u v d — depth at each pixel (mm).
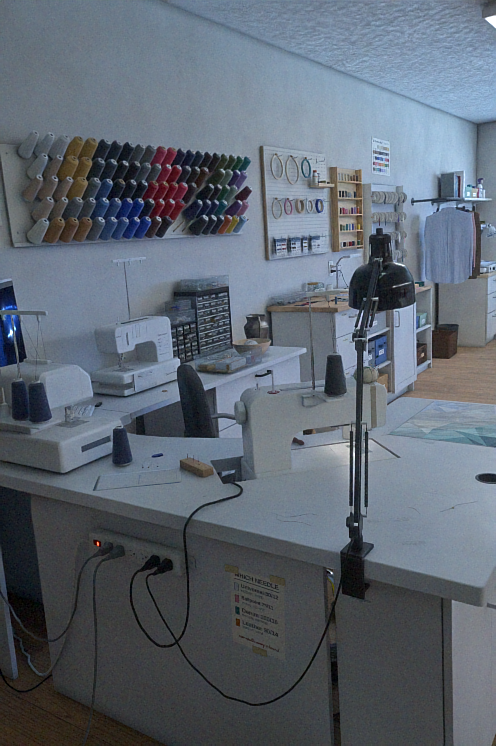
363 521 1440
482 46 4635
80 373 1955
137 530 1716
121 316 3231
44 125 2786
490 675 1612
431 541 1332
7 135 2640
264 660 1560
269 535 1402
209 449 1995
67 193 2848
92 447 1936
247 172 4081
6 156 2625
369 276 1673
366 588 1320
